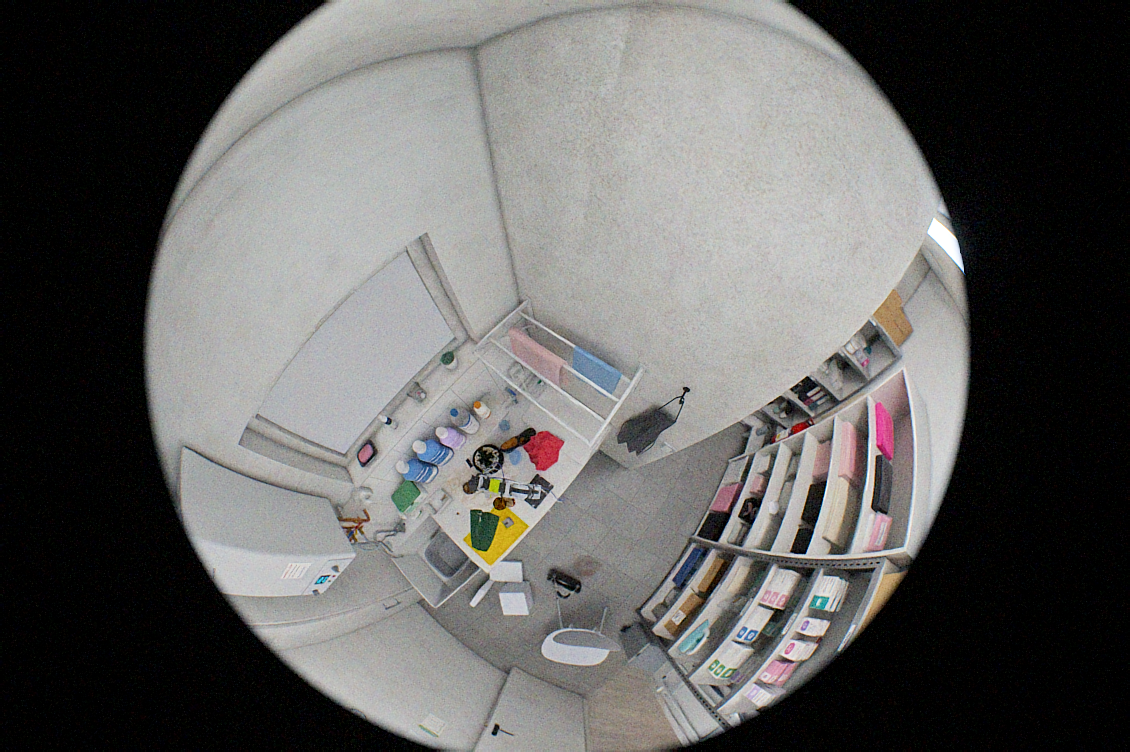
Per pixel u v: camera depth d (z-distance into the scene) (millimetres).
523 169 522
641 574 1426
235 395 185
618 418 1295
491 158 547
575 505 1874
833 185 119
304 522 326
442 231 584
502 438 1412
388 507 931
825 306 245
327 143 191
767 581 482
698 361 607
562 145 407
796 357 355
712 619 597
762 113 132
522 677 666
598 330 844
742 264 349
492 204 666
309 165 189
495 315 997
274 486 298
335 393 600
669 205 376
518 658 885
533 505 1179
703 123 214
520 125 411
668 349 664
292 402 440
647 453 1393
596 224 529
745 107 144
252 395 239
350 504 669
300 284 308
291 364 413
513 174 555
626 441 1438
